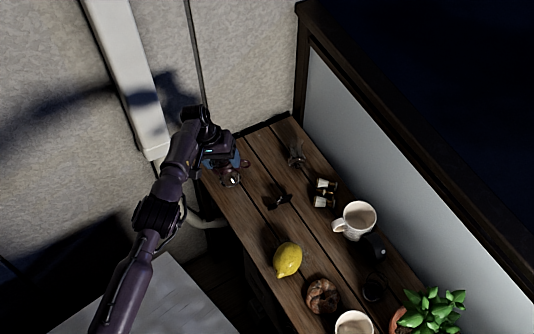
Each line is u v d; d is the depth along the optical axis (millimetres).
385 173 1329
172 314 1223
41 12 932
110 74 1113
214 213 1866
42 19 943
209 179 1426
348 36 1232
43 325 1779
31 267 1487
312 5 1272
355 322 1246
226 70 1309
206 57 1234
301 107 1572
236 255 2095
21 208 1279
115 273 849
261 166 1475
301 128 1574
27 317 1682
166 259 1293
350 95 1299
